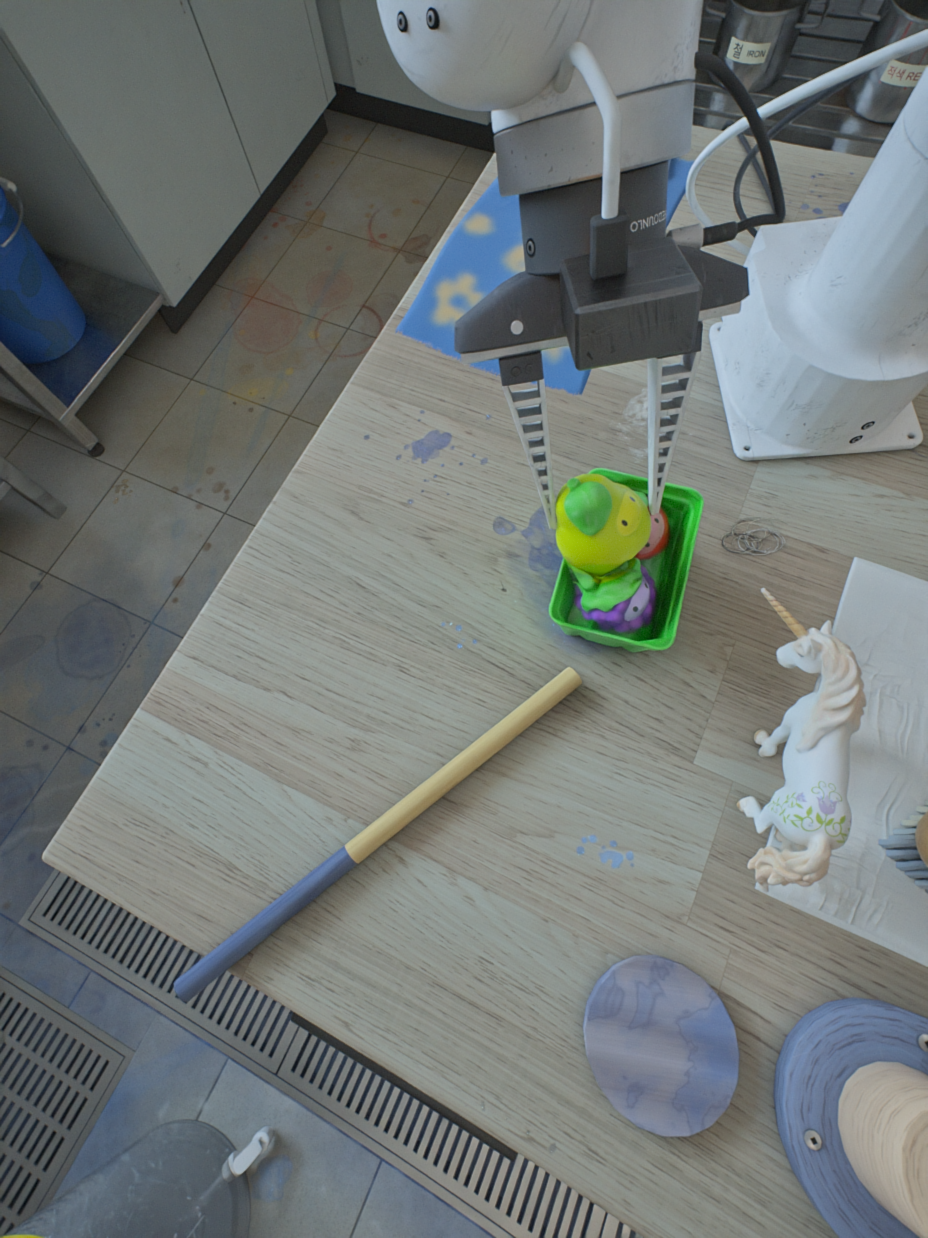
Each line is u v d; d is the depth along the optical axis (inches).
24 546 55.89
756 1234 11.93
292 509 18.24
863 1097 11.65
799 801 11.88
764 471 17.55
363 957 13.96
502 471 18.17
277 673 16.49
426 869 14.52
